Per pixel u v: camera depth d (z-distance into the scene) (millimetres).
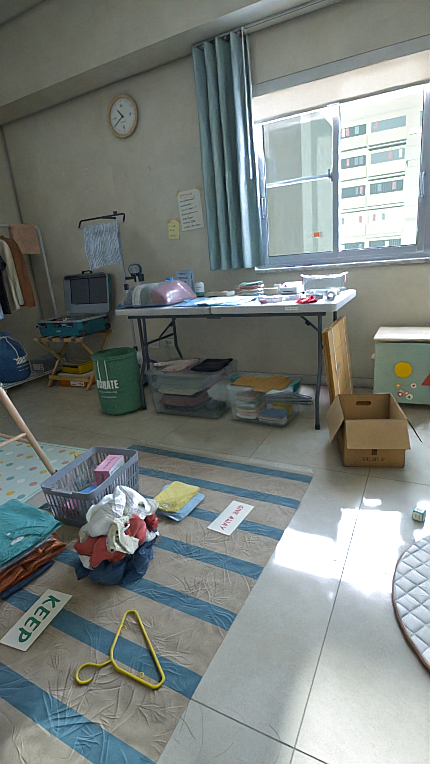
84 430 2697
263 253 3162
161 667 1056
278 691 975
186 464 2111
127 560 1395
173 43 2668
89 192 3604
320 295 2308
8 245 3525
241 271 3182
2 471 2223
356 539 1463
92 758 867
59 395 3517
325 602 1213
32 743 904
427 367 2404
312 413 2628
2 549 1345
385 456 1896
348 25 2381
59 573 1424
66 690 1017
